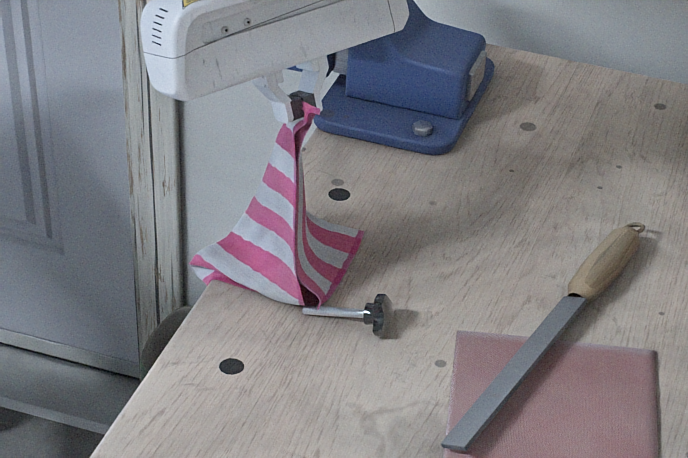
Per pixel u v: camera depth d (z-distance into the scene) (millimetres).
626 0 1545
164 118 1828
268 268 1262
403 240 1320
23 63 2017
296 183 1181
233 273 1261
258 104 1787
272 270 1259
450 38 1441
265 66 1110
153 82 1096
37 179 2155
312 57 1132
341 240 1310
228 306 1245
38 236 2240
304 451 1128
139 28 1748
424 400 1173
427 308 1254
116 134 2044
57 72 2002
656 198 1381
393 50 1404
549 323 1226
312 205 1351
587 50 1599
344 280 1276
